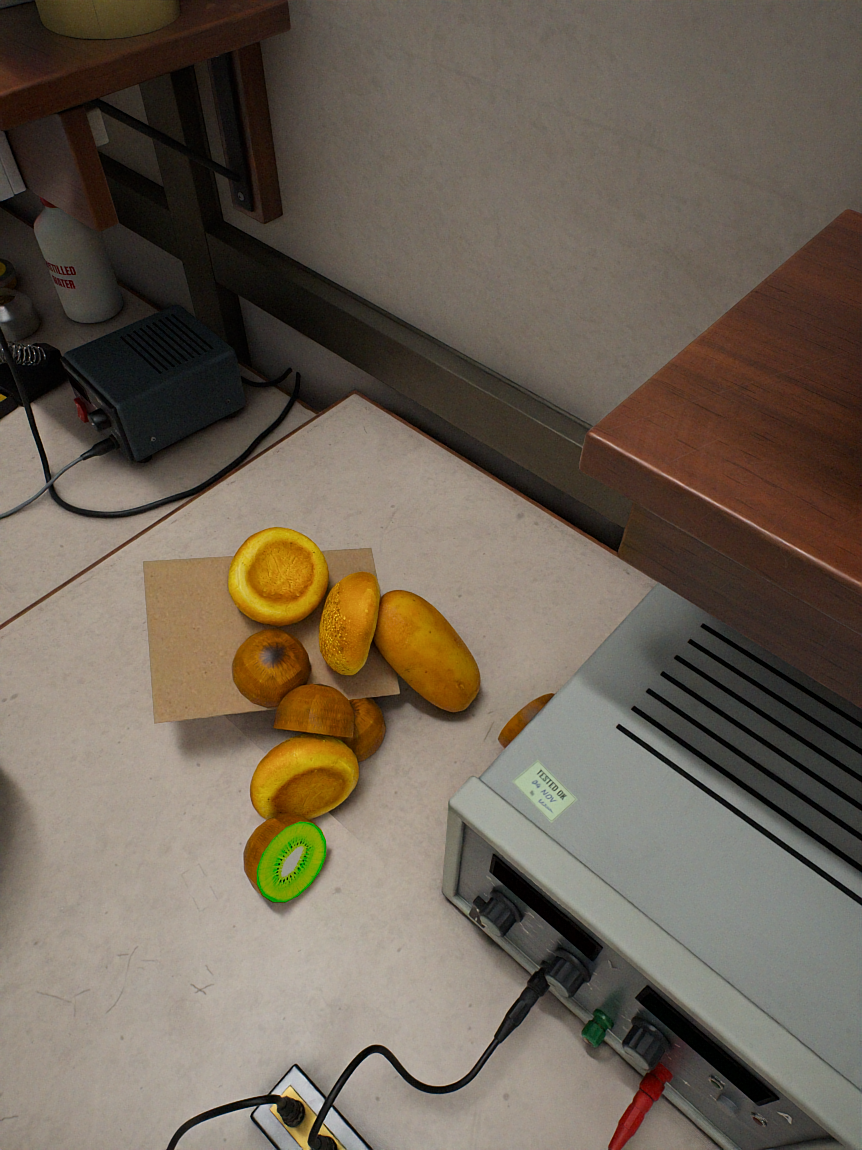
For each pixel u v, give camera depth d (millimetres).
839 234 429
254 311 982
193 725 633
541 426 722
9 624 687
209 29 591
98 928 540
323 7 643
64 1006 511
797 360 362
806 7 429
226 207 893
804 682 484
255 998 517
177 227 937
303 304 859
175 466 904
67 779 603
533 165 599
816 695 478
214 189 883
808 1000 378
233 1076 490
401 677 663
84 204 608
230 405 935
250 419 954
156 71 578
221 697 587
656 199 550
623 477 330
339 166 736
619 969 419
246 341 1037
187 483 889
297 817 542
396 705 647
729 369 357
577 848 420
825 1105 351
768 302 389
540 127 577
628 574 734
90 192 599
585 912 399
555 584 725
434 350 781
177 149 728
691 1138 476
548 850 417
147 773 608
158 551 739
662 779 444
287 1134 462
